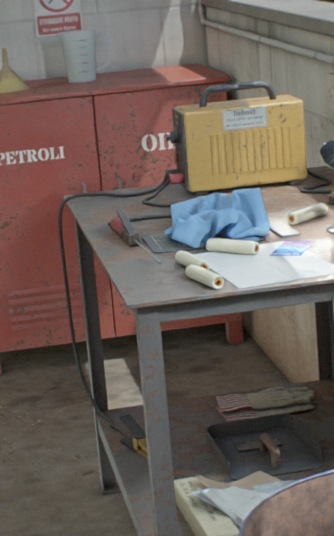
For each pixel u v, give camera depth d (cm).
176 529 265.9
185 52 510.8
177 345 492.8
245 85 342.9
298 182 345.6
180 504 301.9
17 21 497.1
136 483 320.0
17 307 470.6
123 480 322.3
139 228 312.4
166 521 265.1
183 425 353.7
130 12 503.7
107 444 346.7
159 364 257.6
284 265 269.7
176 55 510.4
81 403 441.8
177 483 306.7
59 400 446.2
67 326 475.4
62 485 378.8
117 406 436.4
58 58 502.8
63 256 352.0
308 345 415.7
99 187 466.4
